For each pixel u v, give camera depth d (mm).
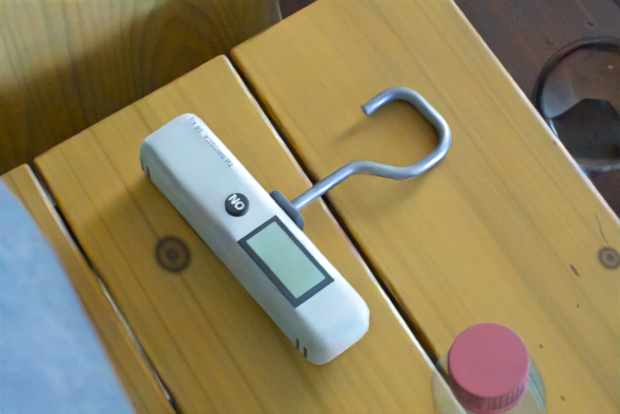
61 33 871
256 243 786
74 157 845
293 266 780
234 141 842
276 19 967
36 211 835
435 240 811
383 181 826
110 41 899
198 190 800
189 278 813
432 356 793
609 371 777
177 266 816
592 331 786
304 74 854
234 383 790
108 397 145
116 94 941
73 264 821
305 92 850
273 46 862
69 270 820
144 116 852
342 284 778
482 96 841
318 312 771
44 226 831
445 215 816
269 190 829
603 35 1423
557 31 1428
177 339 801
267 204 798
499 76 845
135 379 794
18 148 932
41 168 844
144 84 948
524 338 787
